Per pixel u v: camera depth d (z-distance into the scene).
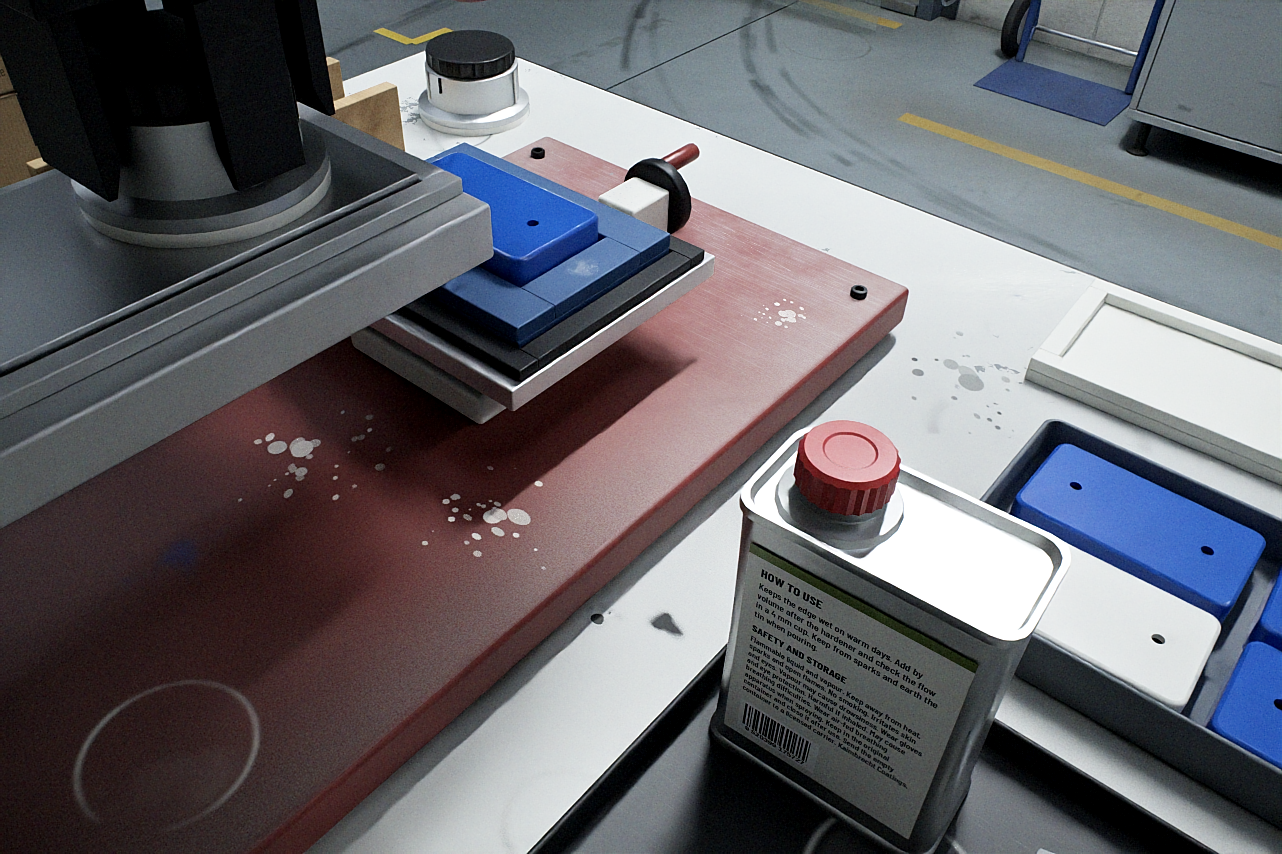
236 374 0.354
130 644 0.417
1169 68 2.674
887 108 3.034
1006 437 0.580
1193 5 2.569
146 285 0.348
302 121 0.417
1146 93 2.739
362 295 0.383
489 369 0.469
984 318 0.666
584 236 0.514
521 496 0.486
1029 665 0.449
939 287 0.691
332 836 0.395
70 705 0.395
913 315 0.666
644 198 0.618
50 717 0.391
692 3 3.627
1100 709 0.436
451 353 0.477
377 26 3.376
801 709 0.379
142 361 0.334
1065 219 2.583
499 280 0.494
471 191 0.531
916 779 0.360
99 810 0.364
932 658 0.323
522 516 0.475
